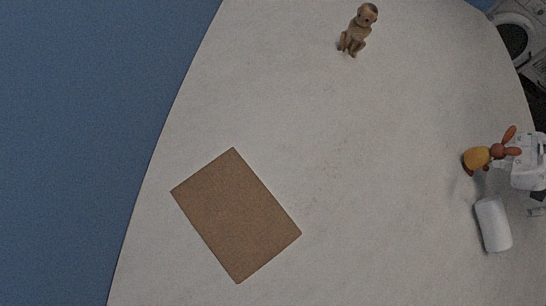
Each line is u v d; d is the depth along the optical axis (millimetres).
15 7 105
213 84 478
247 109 460
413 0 599
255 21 535
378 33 532
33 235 183
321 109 459
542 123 777
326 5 561
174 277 374
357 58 501
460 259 361
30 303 180
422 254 371
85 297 290
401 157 428
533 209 369
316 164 426
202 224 395
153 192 416
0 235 143
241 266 375
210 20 525
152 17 287
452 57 520
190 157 433
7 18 103
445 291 345
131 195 389
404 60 505
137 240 392
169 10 324
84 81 209
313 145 437
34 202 180
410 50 518
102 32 207
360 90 473
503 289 329
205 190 412
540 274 322
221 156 429
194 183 416
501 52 554
